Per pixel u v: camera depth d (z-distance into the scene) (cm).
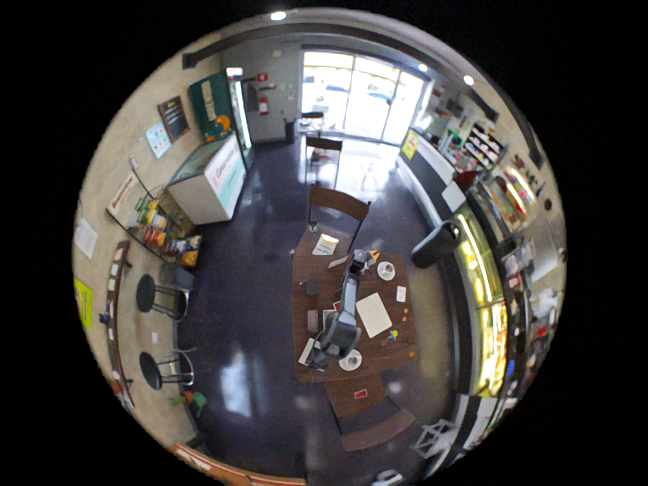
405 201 225.7
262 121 242.7
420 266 168.9
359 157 275.5
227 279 153.1
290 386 111.1
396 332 72.2
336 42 71.7
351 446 36.1
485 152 131.1
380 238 188.3
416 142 177.4
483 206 101.9
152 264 95.8
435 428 65.0
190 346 113.1
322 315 75.4
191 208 144.6
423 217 214.1
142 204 69.1
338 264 88.1
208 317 132.2
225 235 177.0
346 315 40.5
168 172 104.2
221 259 162.7
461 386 83.7
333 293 80.8
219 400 89.8
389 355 66.6
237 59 77.2
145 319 71.9
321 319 74.5
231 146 151.1
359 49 84.6
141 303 60.3
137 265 73.1
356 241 184.0
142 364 36.9
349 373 62.4
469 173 107.2
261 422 85.3
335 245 123.1
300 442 75.3
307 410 99.1
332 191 106.2
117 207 38.8
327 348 38.4
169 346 95.0
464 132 167.8
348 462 53.9
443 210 161.1
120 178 33.7
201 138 148.2
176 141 97.7
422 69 87.5
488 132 93.4
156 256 102.8
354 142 311.6
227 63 77.1
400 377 116.0
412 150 194.3
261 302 146.2
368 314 76.5
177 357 100.3
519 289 91.3
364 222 197.5
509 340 43.4
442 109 172.3
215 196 139.1
